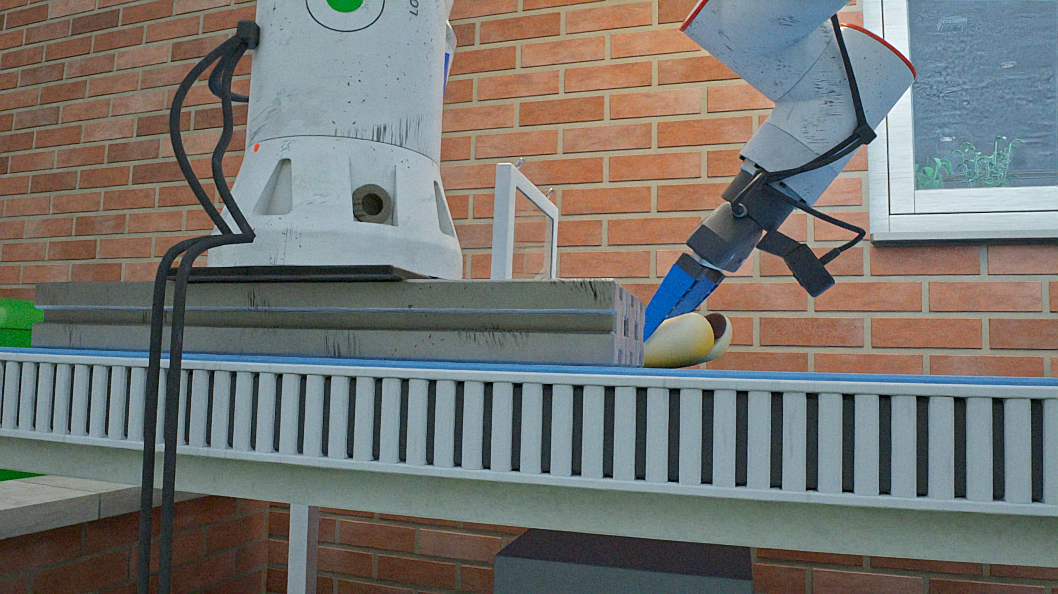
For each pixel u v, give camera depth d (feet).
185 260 1.066
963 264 4.725
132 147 7.104
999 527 0.897
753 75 1.963
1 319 4.864
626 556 3.089
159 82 7.070
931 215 5.006
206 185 6.757
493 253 2.175
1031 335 4.559
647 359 2.130
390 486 1.138
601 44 5.658
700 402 0.894
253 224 1.213
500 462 0.956
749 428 0.875
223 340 1.258
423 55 1.365
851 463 0.845
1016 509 0.780
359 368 1.023
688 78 5.417
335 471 1.168
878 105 1.903
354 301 1.192
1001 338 4.613
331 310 1.207
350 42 1.277
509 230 2.184
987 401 0.801
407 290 1.167
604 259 5.498
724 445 0.879
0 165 7.721
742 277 5.179
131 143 7.114
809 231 5.062
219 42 6.871
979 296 4.677
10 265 7.535
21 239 7.515
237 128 6.714
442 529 5.722
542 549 3.173
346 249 1.197
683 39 5.457
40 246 7.400
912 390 0.822
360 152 1.264
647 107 5.497
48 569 4.210
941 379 0.905
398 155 1.305
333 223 1.199
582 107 5.661
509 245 2.188
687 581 2.833
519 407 0.966
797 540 0.965
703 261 1.998
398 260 1.237
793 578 4.883
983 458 0.797
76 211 7.274
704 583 2.814
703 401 0.900
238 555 5.840
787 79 1.915
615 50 5.616
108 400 1.161
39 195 7.485
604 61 5.647
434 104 1.402
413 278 1.216
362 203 1.279
